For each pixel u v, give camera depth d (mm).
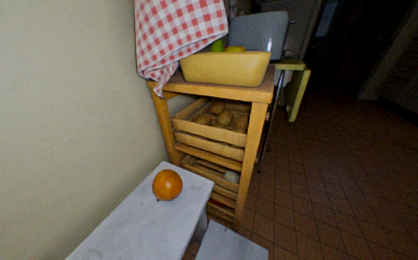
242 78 243
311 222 663
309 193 792
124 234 252
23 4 160
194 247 594
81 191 257
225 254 397
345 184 836
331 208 717
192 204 296
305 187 826
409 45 1605
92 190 275
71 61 208
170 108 452
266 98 222
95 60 236
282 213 703
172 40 224
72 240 260
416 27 1533
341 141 1203
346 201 746
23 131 179
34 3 167
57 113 205
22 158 183
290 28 1396
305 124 1478
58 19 188
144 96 346
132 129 333
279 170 945
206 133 377
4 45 154
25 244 202
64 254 252
